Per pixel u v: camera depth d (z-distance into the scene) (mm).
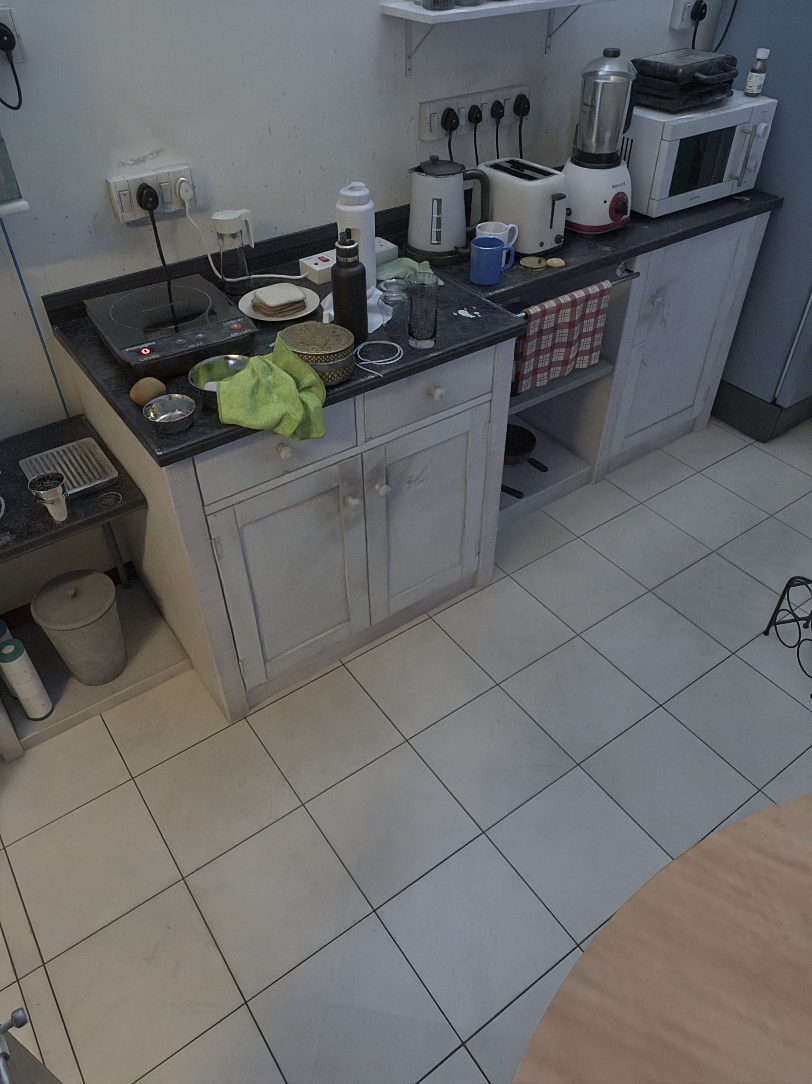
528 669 2119
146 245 1824
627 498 2672
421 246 2017
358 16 1823
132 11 1557
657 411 2727
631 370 2479
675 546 2487
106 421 1739
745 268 2540
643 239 2157
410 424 1787
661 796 1833
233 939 1599
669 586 2353
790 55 2291
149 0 1564
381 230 2167
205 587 1681
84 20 1519
